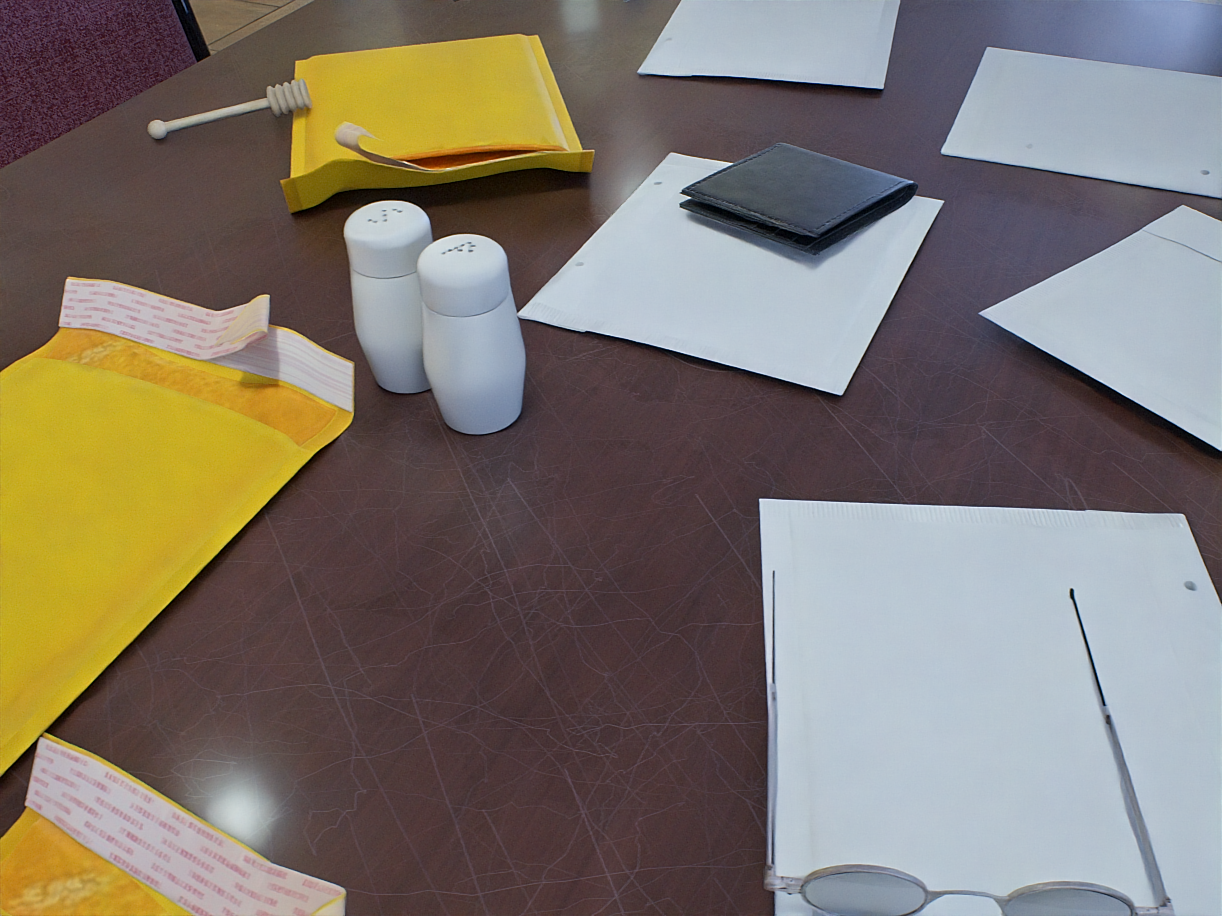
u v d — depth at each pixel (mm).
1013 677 406
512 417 531
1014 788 373
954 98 786
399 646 437
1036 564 448
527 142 724
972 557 452
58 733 411
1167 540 455
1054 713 394
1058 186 689
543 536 479
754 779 388
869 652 417
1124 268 603
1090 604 431
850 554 455
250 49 895
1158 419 523
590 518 486
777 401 542
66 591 444
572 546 474
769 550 463
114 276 646
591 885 361
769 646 426
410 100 770
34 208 711
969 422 526
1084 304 575
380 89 785
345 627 445
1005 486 493
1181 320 563
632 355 573
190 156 757
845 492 493
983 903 345
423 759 399
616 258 626
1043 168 704
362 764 398
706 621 442
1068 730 389
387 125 743
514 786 389
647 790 387
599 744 401
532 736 404
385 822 381
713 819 378
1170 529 463
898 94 794
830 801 372
